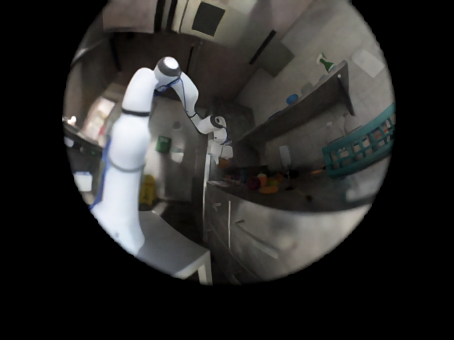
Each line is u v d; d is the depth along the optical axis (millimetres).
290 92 944
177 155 1871
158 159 1587
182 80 361
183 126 2326
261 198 240
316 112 570
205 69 1810
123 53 952
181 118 2409
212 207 467
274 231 105
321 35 471
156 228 112
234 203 280
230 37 813
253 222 173
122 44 767
